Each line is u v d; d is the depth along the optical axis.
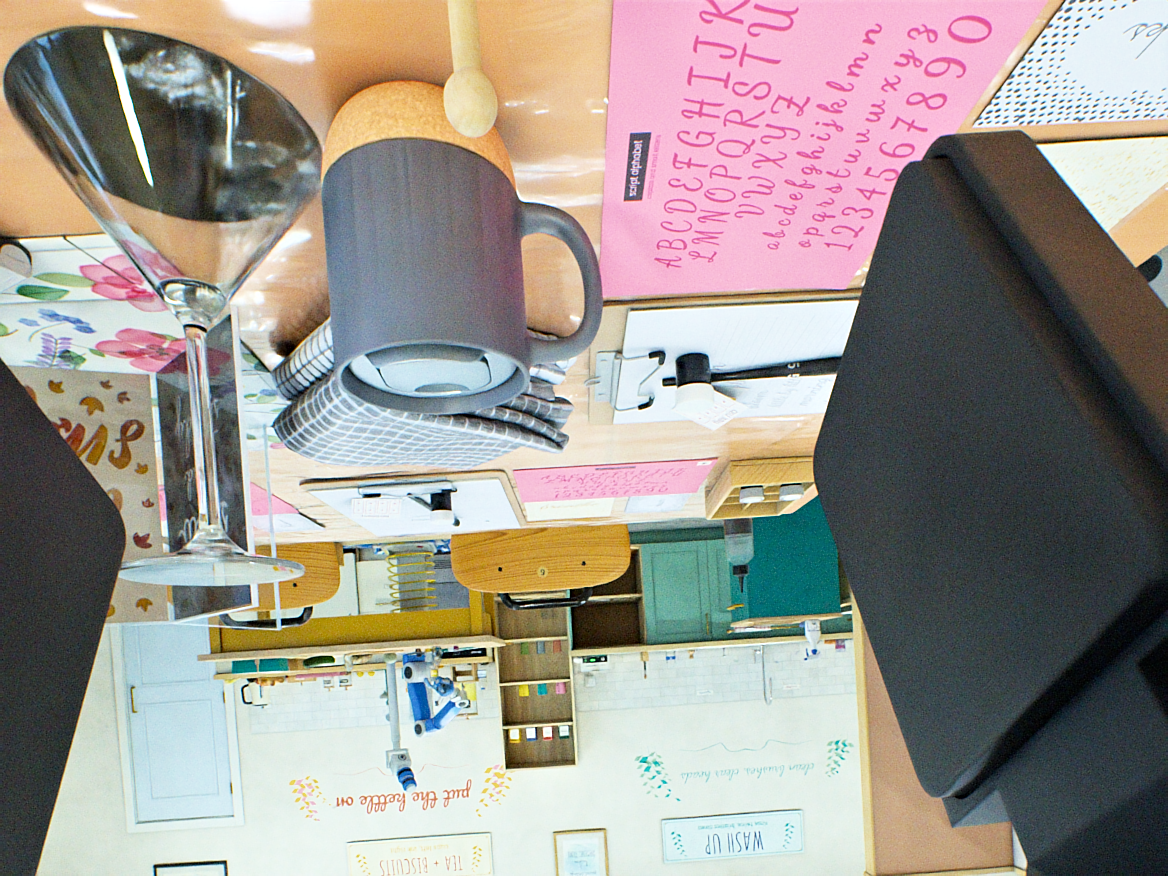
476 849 6.300
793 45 0.291
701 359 0.566
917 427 0.055
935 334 0.051
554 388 0.636
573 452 0.831
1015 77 0.316
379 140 0.286
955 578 0.051
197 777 6.216
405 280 0.287
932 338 0.051
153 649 6.168
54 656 0.060
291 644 3.347
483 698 6.274
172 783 6.209
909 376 0.055
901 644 0.061
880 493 0.062
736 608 4.289
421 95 0.289
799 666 6.368
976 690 0.050
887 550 0.061
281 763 6.235
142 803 6.205
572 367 0.593
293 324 0.490
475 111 0.168
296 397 0.537
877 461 0.062
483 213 0.299
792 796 6.409
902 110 0.329
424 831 6.299
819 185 0.379
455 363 0.324
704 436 0.803
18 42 0.269
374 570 5.663
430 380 0.339
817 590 4.013
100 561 0.068
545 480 0.941
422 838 6.280
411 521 1.110
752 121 0.330
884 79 0.311
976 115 0.339
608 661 5.964
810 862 6.434
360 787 6.266
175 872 6.218
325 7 0.262
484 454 0.604
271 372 0.562
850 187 0.382
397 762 4.182
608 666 5.964
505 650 6.257
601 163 0.353
